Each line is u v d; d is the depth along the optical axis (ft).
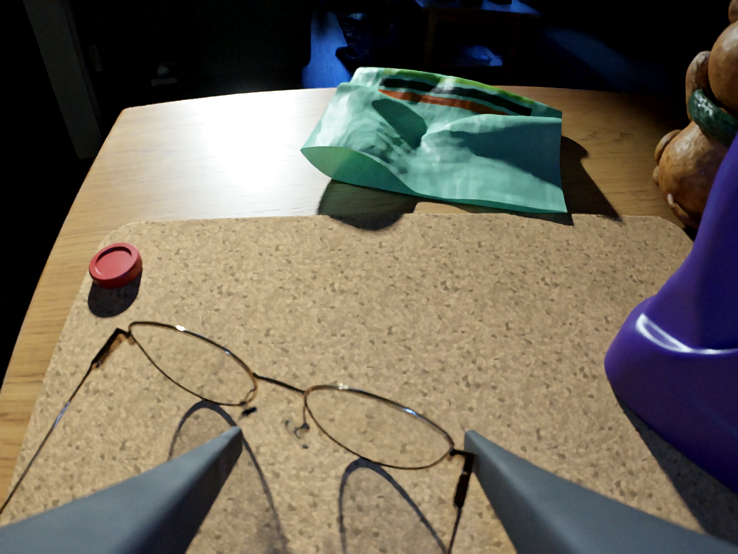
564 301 0.737
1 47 5.258
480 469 0.425
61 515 0.229
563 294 0.748
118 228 0.827
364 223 0.855
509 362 0.652
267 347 0.657
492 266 0.788
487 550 0.469
